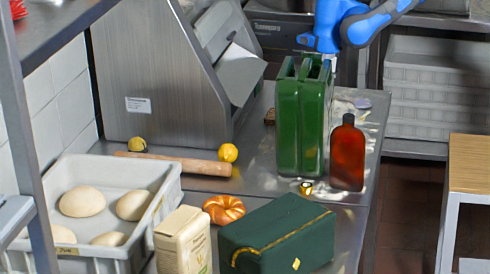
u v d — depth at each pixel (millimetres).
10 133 1053
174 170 1947
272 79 3686
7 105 1032
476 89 3704
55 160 2025
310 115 2044
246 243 1655
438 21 3376
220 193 2072
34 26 1491
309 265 1773
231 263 1705
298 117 2048
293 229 1717
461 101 3749
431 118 3799
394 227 3587
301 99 2025
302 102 2025
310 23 3543
